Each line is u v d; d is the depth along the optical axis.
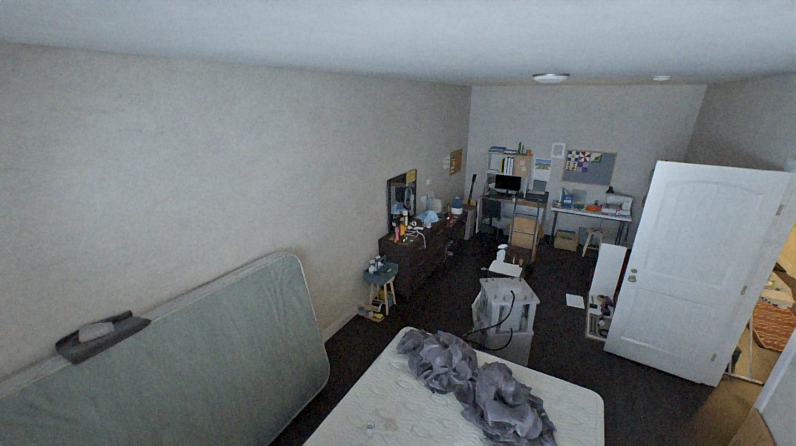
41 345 1.632
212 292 2.163
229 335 2.263
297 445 2.580
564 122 5.825
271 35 1.173
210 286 2.216
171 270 2.109
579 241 6.140
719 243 2.754
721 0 0.714
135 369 1.803
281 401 2.641
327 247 3.430
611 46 1.362
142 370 1.832
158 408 1.901
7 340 1.527
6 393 1.409
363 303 4.244
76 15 0.897
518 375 2.295
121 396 1.752
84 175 1.659
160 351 1.908
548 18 0.889
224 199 2.337
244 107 2.344
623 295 3.284
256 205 2.579
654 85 5.091
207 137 2.156
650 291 3.149
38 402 1.491
